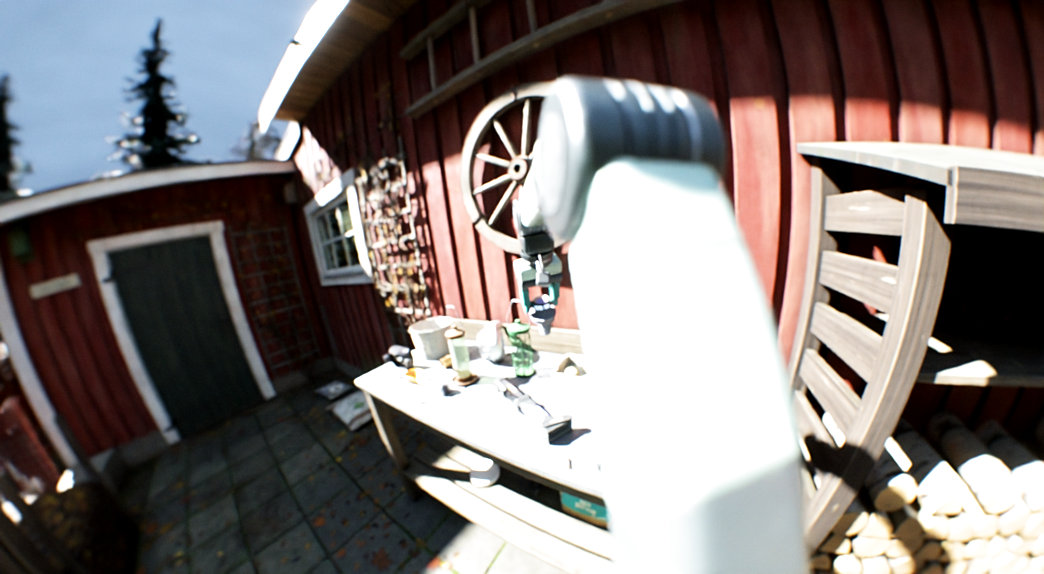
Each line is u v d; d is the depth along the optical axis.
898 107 0.310
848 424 0.357
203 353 1.872
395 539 1.047
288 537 0.986
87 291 0.993
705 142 0.107
